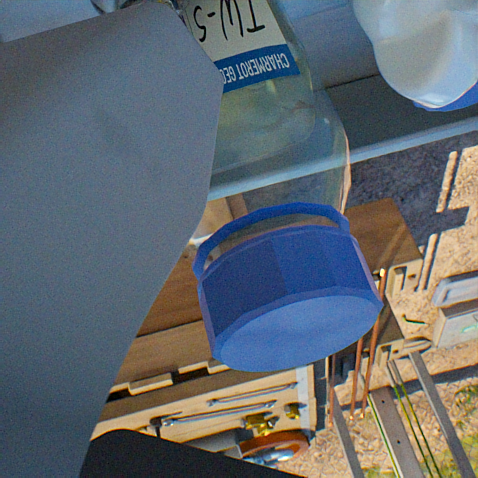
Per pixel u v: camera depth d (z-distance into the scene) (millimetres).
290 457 1681
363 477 2692
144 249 63
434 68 151
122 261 60
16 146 53
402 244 1557
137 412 1357
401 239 1567
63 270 53
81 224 57
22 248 50
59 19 304
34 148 55
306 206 184
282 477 115
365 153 343
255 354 182
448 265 2505
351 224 1618
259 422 1506
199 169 79
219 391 1363
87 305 54
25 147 54
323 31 345
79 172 59
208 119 85
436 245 2360
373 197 2028
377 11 163
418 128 345
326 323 177
